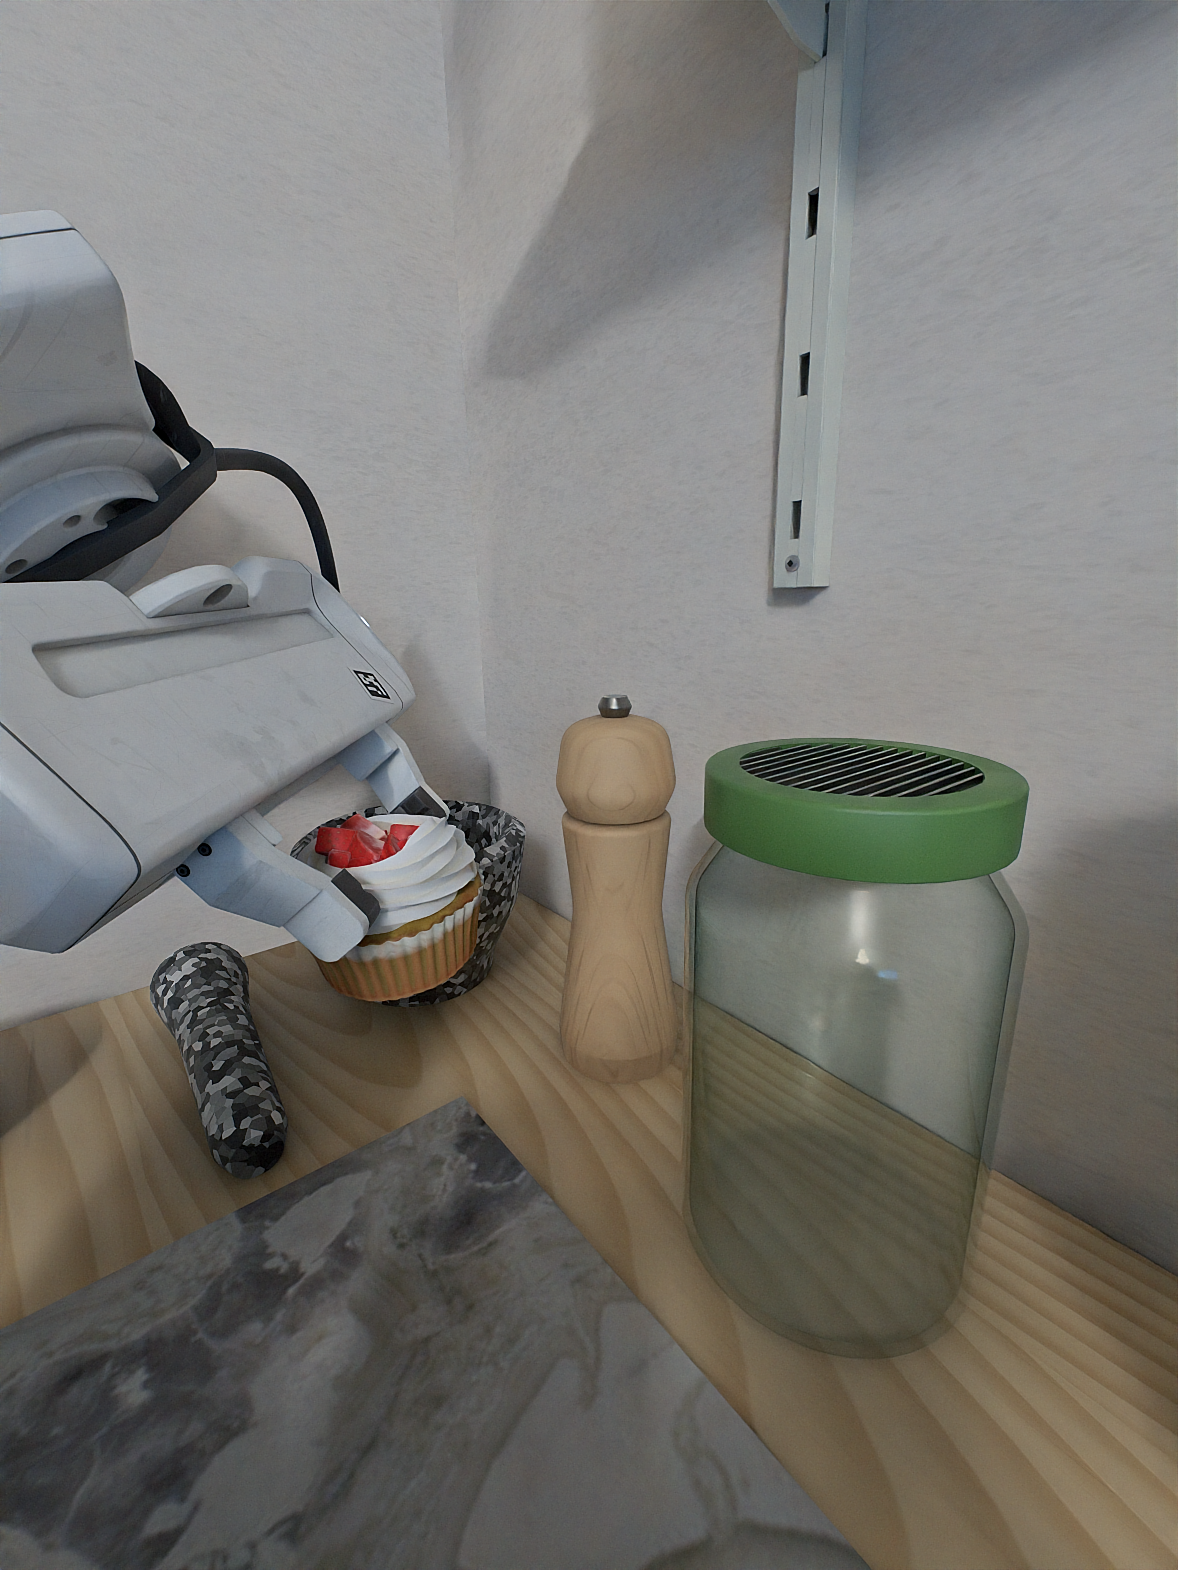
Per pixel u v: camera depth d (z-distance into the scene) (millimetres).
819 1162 240
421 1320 188
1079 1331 184
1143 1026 209
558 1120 263
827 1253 207
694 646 328
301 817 436
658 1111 266
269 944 439
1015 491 210
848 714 269
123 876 133
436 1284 198
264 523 391
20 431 166
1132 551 191
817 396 243
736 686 312
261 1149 239
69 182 314
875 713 260
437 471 447
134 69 320
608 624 375
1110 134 179
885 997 279
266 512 390
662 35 281
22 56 297
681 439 311
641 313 317
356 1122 264
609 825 261
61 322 148
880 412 239
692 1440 160
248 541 387
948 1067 262
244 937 428
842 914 288
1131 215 178
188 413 359
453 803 403
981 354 211
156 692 169
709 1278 200
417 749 477
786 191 251
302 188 371
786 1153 245
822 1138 251
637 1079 283
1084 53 180
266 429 382
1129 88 175
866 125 225
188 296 349
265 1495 152
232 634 220
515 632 452
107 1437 163
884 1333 184
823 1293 195
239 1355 180
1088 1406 167
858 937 284
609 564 366
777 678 293
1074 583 203
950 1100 264
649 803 256
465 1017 330
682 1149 248
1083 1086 226
